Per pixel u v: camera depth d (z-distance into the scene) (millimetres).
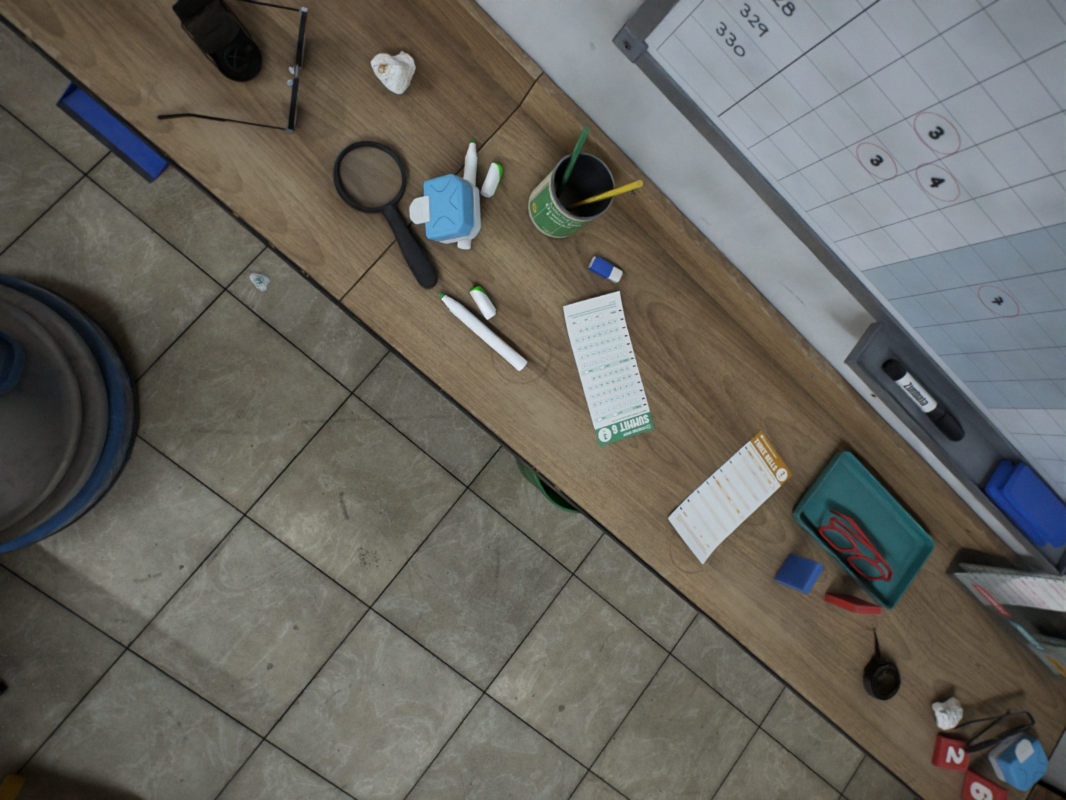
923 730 1016
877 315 715
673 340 903
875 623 993
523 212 844
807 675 959
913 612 1013
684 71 617
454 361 818
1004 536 964
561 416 857
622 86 715
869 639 990
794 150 608
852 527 979
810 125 573
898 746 1003
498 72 814
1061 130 442
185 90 736
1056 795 1929
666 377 899
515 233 841
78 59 707
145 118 725
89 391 1380
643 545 888
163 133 730
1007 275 566
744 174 672
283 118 765
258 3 726
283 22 765
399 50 802
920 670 1016
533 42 753
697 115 647
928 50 456
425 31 811
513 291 840
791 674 951
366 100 791
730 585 925
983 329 635
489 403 830
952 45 443
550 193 761
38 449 1295
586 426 866
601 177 791
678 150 741
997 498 755
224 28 676
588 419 867
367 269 790
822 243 681
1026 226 516
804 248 736
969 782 1027
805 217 670
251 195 754
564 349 859
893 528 1000
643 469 889
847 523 976
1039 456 735
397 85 778
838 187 609
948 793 1029
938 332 679
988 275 579
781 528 948
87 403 1377
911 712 1010
